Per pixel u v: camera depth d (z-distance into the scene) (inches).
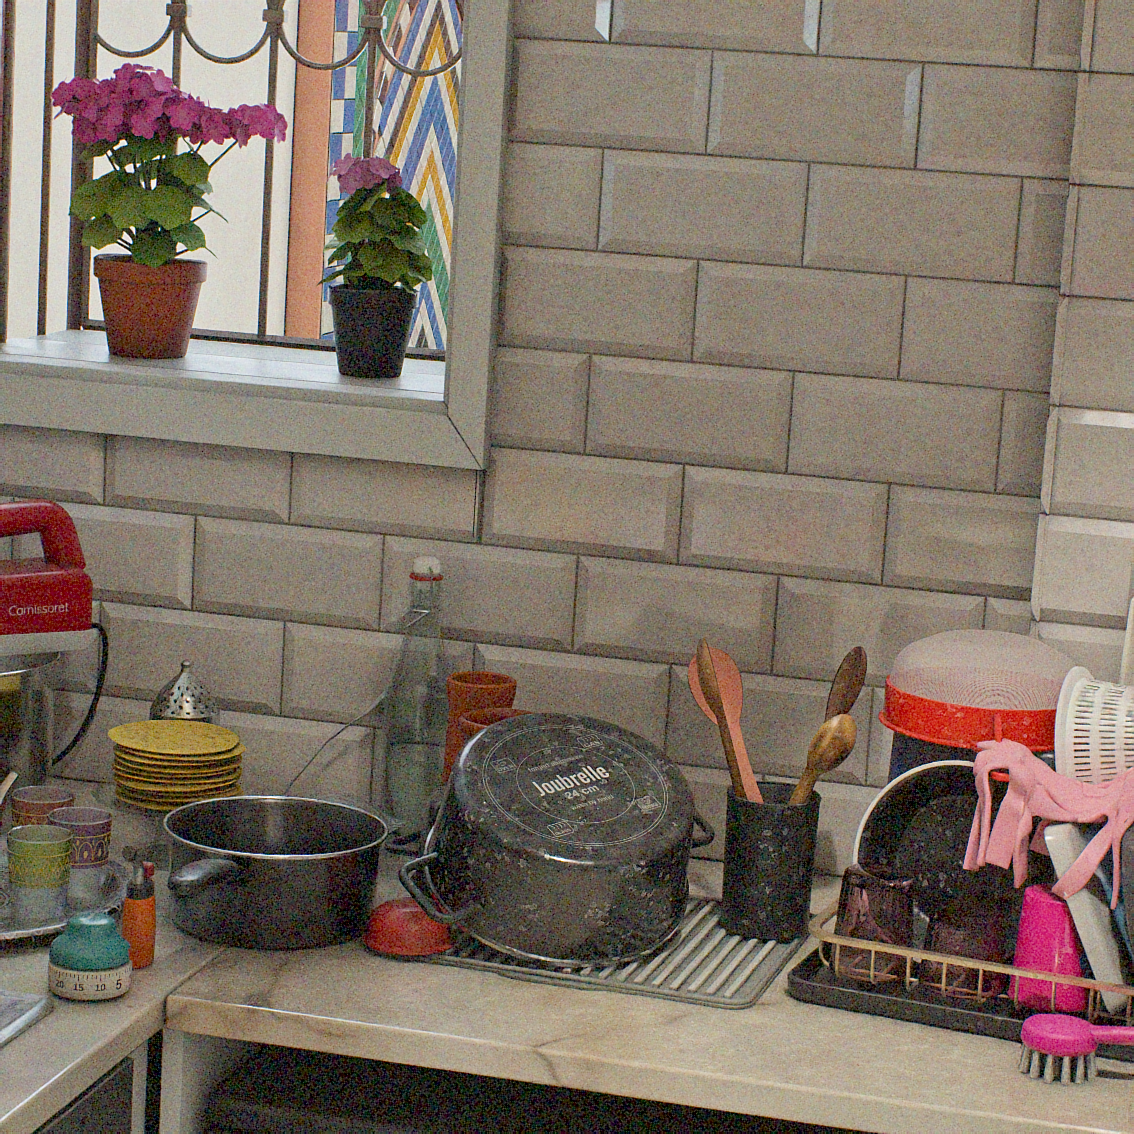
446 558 114.91
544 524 113.68
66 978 92.84
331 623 116.74
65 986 92.92
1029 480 108.82
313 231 206.22
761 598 112.02
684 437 111.79
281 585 116.78
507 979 97.99
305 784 117.87
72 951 92.83
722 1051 92.19
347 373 119.69
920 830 101.17
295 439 114.82
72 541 114.65
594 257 111.75
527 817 98.20
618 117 110.51
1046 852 96.29
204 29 187.39
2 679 109.70
